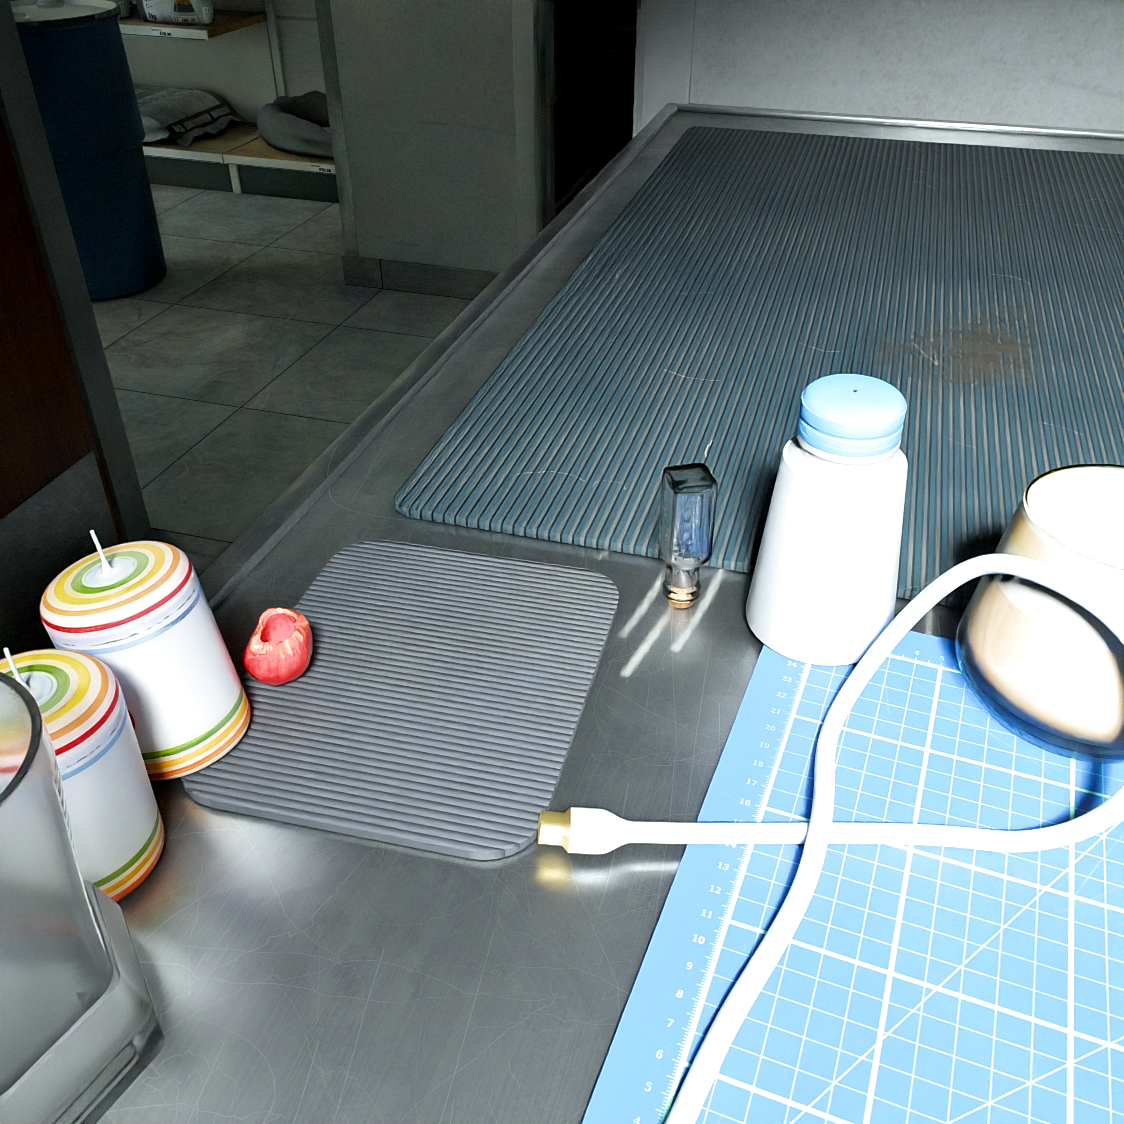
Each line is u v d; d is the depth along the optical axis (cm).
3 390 160.1
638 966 33.1
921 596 41.5
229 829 37.5
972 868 35.8
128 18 375.2
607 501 54.0
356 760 39.6
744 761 39.7
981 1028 31.2
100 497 184.8
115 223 292.7
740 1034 31.0
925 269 80.9
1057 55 112.6
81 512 180.8
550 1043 31.1
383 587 48.3
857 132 116.7
